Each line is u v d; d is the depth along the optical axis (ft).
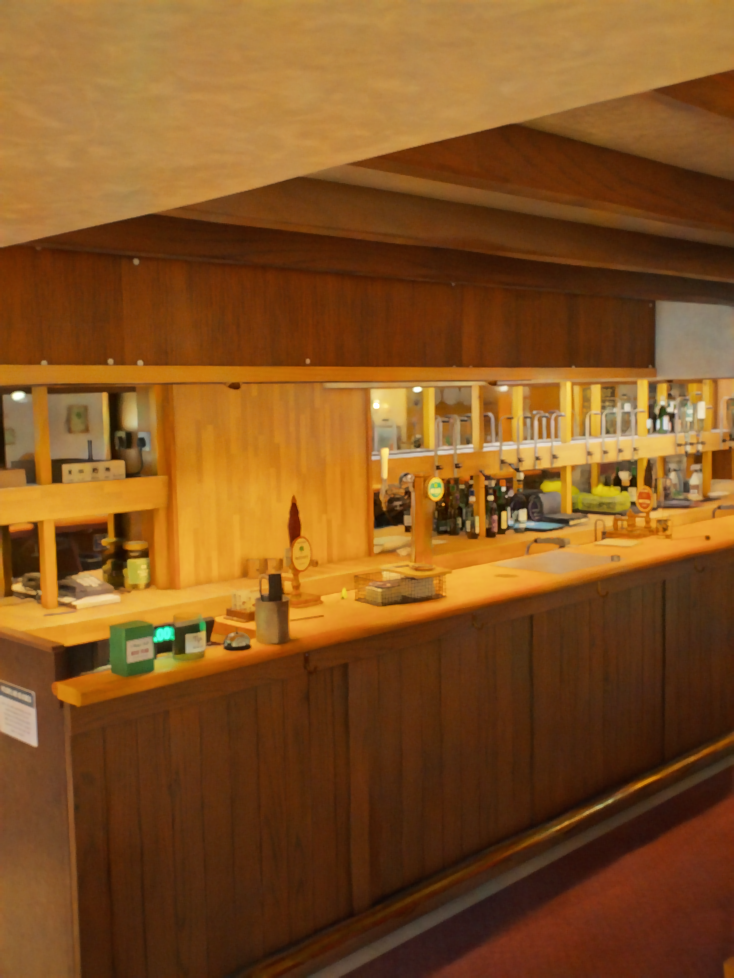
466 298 11.092
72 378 7.954
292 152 1.682
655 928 12.079
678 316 13.497
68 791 9.209
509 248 7.250
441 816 12.674
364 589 13.176
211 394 16.607
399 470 19.723
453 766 12.784
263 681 10.567
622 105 4.631
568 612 14.308
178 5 1.043
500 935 11.987
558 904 12.676
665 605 16.004
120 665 9.280
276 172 1.822
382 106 1.424
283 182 5.845
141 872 9.748
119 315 8.235
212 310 8.845
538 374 11.984
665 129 5.060
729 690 17.673
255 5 1.046
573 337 12.466
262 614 10.377
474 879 13.080
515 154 4.888
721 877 13.304
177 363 8.630
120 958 9.639
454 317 10.975
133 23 1.091
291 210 5.895
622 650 15.301
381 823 11.956
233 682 10.304
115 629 9.292
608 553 15.672
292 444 17.819
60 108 1.409
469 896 12.916
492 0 1.046
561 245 7.639
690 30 1.148
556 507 23.807
